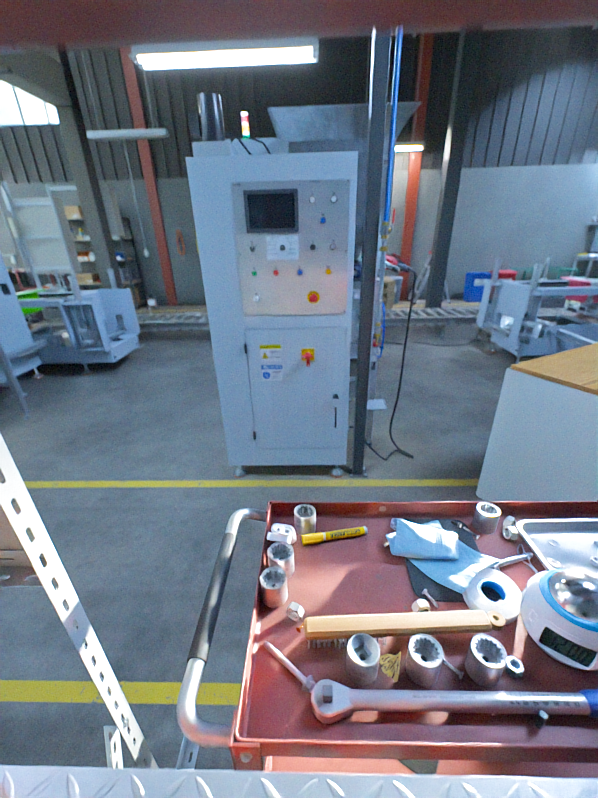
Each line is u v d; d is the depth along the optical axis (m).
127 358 4.473
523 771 0.637
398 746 0.384
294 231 1.561
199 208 1.539
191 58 2.382
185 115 6.397
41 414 3.081
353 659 0.453
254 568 1.597
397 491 2.047
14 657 1.280
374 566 0.632
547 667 0.479
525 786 0.317
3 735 1.078
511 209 6.919
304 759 0.659
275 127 1.861
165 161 6.716
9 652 1.296
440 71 6.062
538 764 0.645
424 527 0.666
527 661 0.487
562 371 1.547
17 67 3.618
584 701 0.425
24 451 2.542
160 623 1.379
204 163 1.465
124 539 1.771
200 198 1.522
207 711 1.119
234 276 1.662
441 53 5.959
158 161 6.740
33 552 0.491
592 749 0.377
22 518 0.473
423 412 2.932
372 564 0.635
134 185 6.892
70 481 2.209
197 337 5.328
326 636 0.490
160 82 6.217
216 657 1.263
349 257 1.613
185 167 6.772
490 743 0.410
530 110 6.266
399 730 0.423
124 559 1.660
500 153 6.549
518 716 0.432
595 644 0.433
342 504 0.734
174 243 7.339
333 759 0.658
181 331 5.697
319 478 2.174
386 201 1.545
